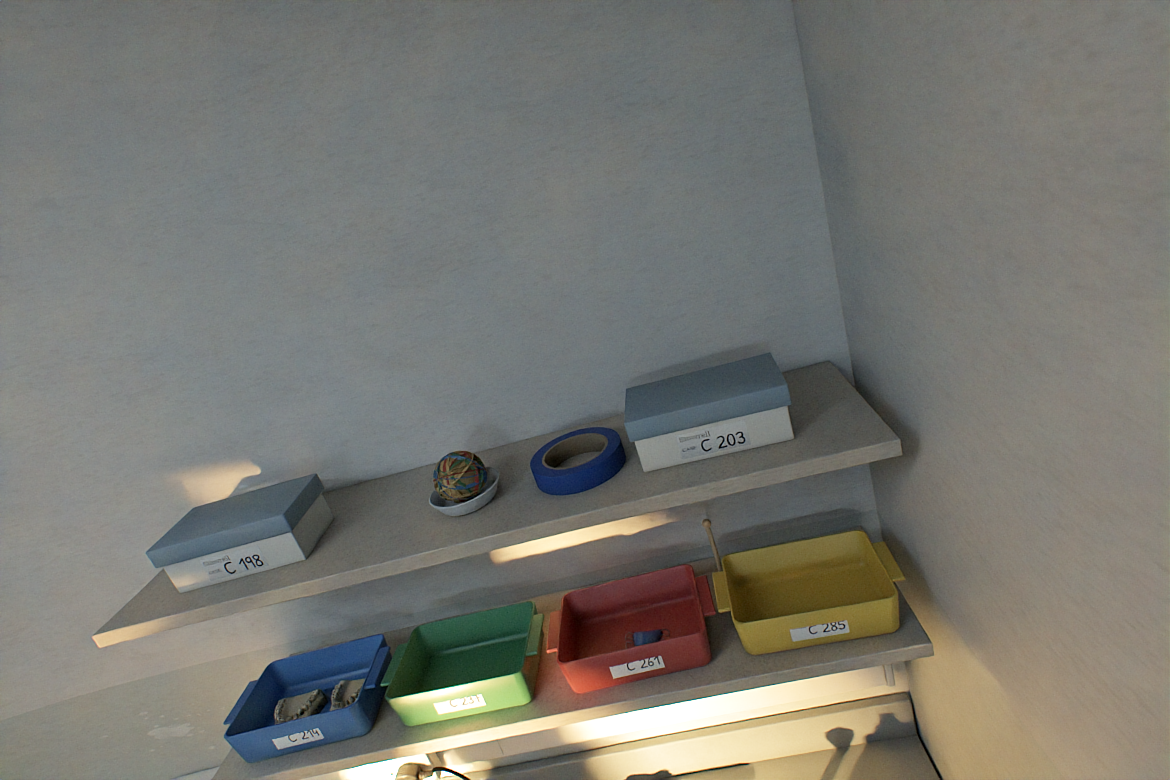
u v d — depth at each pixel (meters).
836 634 0.761
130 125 0.783
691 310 0.838
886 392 0.737
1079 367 0.371
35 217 0.828
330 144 0.781
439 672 0.922
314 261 0.834
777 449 0.691
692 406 0.690
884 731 1.066
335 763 0.842
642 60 0.734
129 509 0.985
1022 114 0.362
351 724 0.850
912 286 0.579
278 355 0.884
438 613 1.038
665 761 1.111
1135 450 0.346
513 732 0.811
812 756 1.084
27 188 0.816
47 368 0.904
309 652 0.968
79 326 0.879
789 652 0.779
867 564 0.857
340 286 0.845
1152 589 0.370
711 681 0.774
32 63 0.766
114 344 0.887
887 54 0.508
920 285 0.561
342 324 0.864
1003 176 0.394
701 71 0.736
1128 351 0.330
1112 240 0.320
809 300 0.828
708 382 0.735
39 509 0.990
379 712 0.893
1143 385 0.327
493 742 1.096
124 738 1.159
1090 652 0.454
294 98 0.763
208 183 0.803
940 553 0.704
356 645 0.961
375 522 0.819
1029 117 0.357
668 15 0.717
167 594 0.811
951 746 0.892
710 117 0.753
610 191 0.787
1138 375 0.328
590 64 0.738
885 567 0.781
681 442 0.710
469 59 0.741
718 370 0.758
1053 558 0.461
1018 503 0.490
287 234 0.822
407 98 0.758
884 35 0.505
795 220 0.792
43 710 1.135
